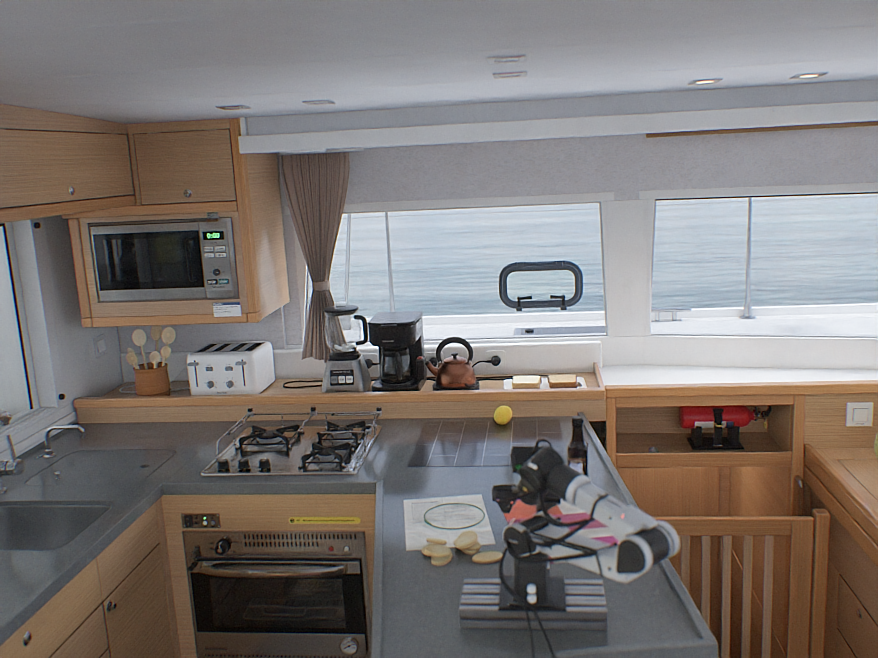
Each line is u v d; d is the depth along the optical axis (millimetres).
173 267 2921
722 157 3028
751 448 2998
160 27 1287
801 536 2661
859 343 3028
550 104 2670
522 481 1588
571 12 1323
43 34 1298
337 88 2182
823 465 2670
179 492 2409
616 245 3180
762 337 3119
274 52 1580
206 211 2864
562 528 1606
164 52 1522
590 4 1266
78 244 2936
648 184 3119
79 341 3149
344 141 2734
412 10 1248
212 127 2807
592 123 2613
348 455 2588
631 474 3863
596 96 2645
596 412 2878
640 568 1371
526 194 3177
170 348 3141
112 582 2143
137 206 2886
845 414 2820
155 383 3114
